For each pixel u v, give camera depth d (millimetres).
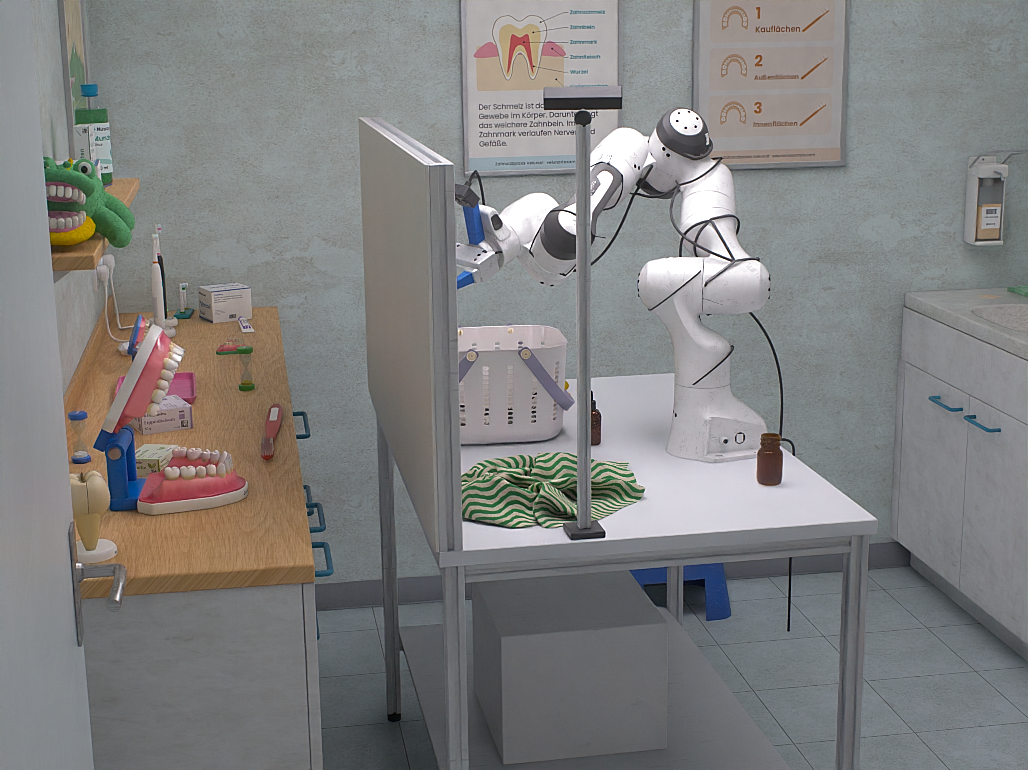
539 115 4312
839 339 4621
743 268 2994
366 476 4473
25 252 1602
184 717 2325
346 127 4240
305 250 4297
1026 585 3952
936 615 4432
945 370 4349
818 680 4017
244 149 4207
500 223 2934
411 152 2630
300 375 4374
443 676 3521
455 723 2647
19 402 1467
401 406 2950
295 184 4251
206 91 4157
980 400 4156
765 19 4347
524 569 2613
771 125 4420
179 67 4131
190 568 2282
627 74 4336
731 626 4374
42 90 3046
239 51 4147
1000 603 4097
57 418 1842
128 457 2635
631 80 4342
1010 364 3974
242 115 4186
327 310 4345
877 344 4645
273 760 2365
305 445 4422
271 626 2316
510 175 4345
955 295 4544
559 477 2868
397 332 2947
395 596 3745
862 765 3565
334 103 4220
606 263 4449
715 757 3123
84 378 3410
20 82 1657
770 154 4439
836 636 4295
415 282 2619
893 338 4650
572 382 3709
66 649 1777
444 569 2581
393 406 3099
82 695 1947
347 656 4209
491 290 4410
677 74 4359
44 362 1728
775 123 4421
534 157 4336
